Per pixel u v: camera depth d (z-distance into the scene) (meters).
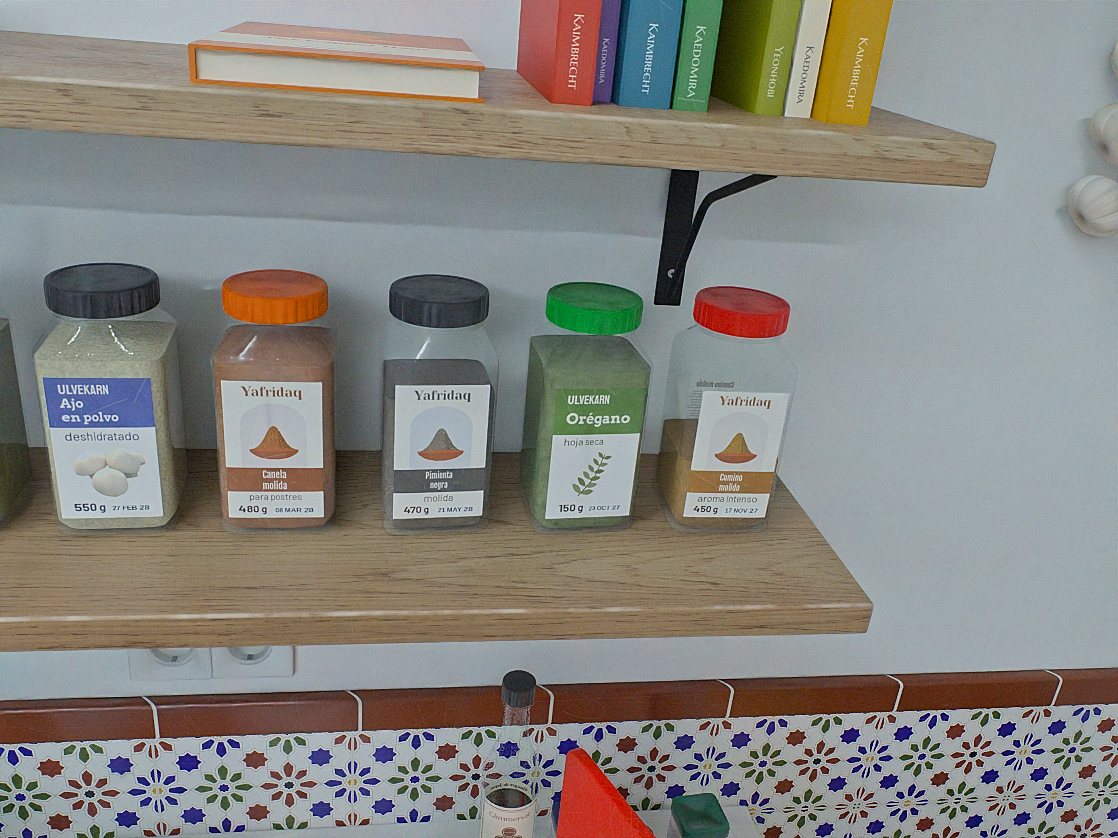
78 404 0.674
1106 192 0.820
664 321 0.879
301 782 1.034
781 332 0.749
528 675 0.920
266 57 0.531
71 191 0.760
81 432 0.683
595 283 0.771
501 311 0.853
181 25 0.723
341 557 0.725
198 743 0.993
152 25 0.720
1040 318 0.934
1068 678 1.125
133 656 0.932
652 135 0.557
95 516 0.711
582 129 0.550
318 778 1.036
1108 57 0.835
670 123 0.556
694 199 0.830
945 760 1.163
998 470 1.003
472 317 0.704
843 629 0.734
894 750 1.143
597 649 1.026
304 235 0.800
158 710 0.960
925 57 0.813
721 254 0.860
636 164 0.563
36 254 0.776
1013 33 0.815
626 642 1.027
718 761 1.110
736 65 0.655
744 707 1.070
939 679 1.100
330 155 0.777
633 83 0.592
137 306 0.672
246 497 0.723
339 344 0.844
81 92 0.505
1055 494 1.027
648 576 0.737
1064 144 0.863
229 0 0.720
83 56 0.597
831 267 0.880
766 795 1.144
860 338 0.915
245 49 0.524
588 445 0.746
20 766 0.974
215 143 0.761
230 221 0.787
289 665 0.963
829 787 1.154
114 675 0.953
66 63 0.558
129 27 0.718
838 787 1.156
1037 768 1.192
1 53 0.575
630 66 0.588
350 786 1.047
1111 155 0.816
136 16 0.716
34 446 0.843
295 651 0.972
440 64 0.541
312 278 0.722
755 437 0.764
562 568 0.737
